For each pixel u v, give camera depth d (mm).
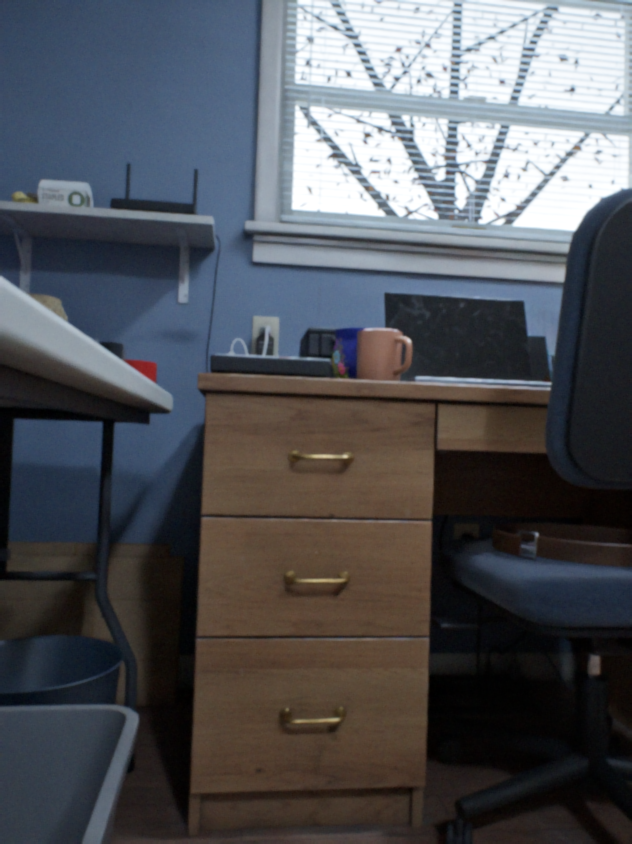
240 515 1058
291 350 1742
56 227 1590
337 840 1050
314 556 1069
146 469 1686
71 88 1696
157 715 1503
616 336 864
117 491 1675
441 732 1463
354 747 1066
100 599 1247
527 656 1782
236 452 1060
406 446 1094
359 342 1151
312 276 1756
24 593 1580
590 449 871
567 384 878
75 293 1680
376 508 1084
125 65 1715
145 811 1114
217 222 1730
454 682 1693
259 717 1049
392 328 1431
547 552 1061
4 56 1679
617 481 885
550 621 919
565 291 887
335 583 1040
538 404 1121
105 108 1705
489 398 1100
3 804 807
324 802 1089
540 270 1820
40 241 1674
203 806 1065
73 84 1697
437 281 1797
